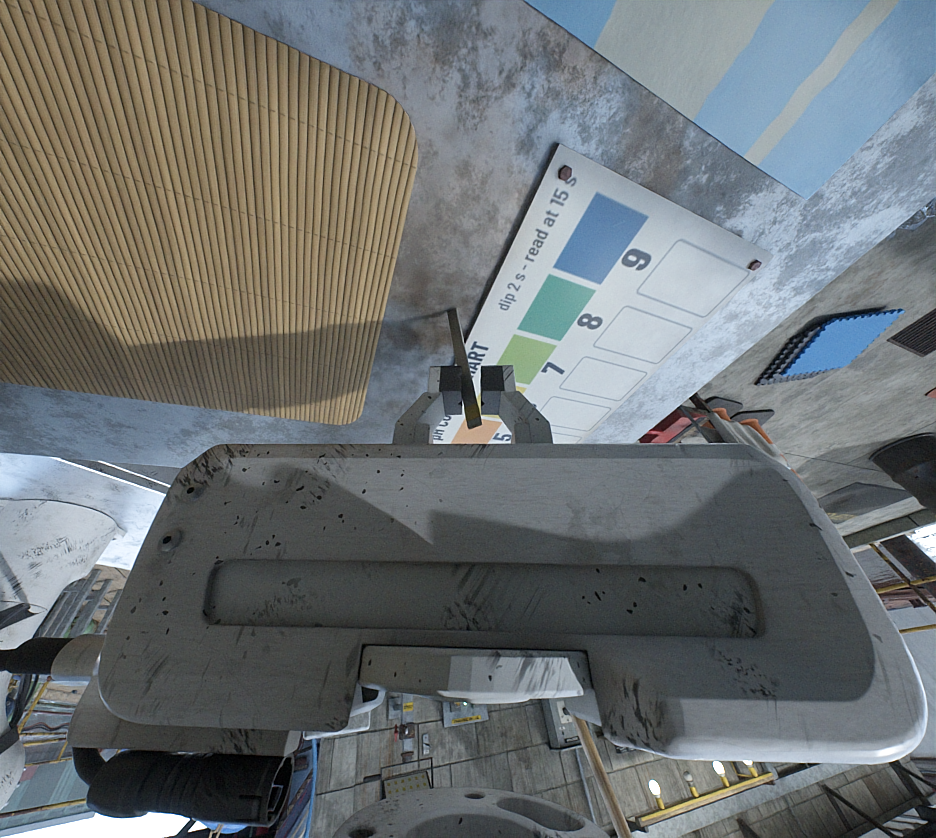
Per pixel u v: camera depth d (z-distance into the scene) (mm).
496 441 290
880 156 157
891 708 62
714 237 173
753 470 99
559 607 83
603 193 152
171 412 227
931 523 3776
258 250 154
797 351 1520
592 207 156
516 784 2307
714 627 79
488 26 112
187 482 105
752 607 81
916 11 121
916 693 64
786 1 115
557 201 152
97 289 158
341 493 101
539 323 201
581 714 90
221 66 110
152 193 133
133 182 130
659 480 99
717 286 196
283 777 81
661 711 61
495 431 278
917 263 1271
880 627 71
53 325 169
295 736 82
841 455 2488
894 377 1814
